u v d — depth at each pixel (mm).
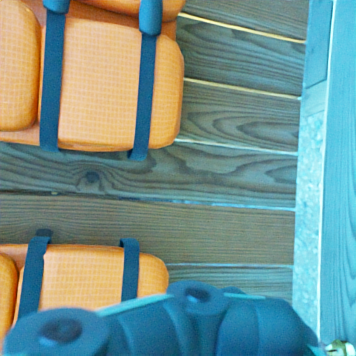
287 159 689
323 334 635
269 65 683
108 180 579
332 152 645
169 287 84
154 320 70
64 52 437
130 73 459
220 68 651
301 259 1515
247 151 662
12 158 538
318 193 1441
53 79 426
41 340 58
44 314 65
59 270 424
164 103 472
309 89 1563
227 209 645
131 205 590
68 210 559
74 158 564
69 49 438
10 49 418
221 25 667
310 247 1464
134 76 460
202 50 641
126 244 462
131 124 457
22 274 418
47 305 419
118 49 456
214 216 636
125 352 63
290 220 685
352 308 576
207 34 645
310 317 1438
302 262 1507
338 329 602
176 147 619
